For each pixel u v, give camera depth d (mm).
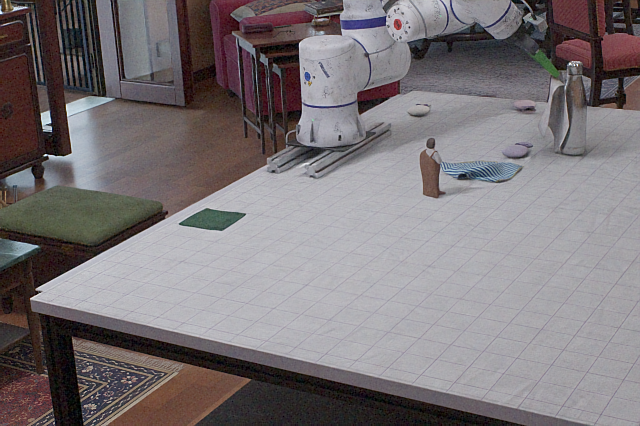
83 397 3616
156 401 3580
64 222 3998
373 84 3316
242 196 3022
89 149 6209
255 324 2290
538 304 2314
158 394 3621
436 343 2174
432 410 2050
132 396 3607
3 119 5467
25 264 3631
